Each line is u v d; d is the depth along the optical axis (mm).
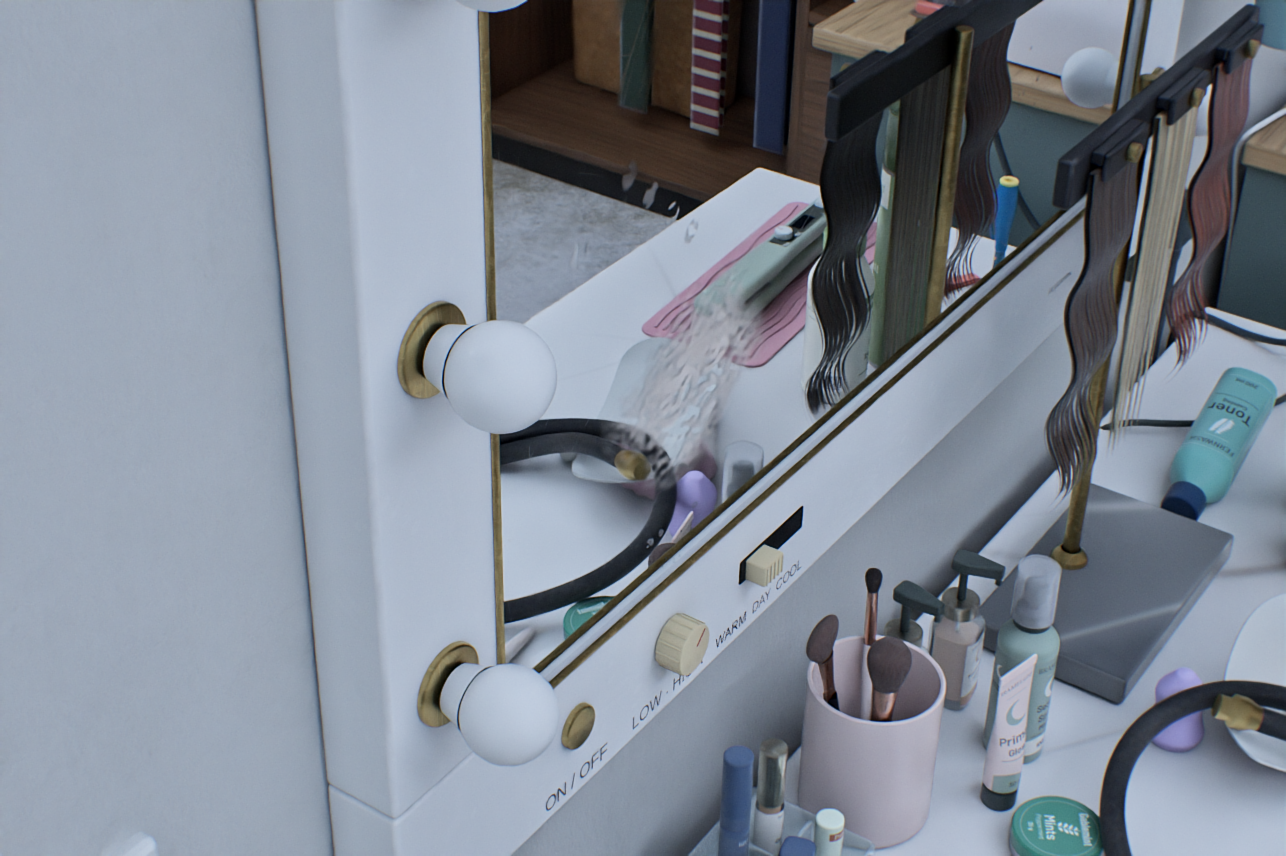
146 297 719
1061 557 1459
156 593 777
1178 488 1539
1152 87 1237
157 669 793
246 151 738
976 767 1316
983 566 1305
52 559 722
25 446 693
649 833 1251
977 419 1516
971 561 1310
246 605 828
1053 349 1615
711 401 1039
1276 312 1888
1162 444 1648
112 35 665
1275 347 1785
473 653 900
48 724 749
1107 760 1324
